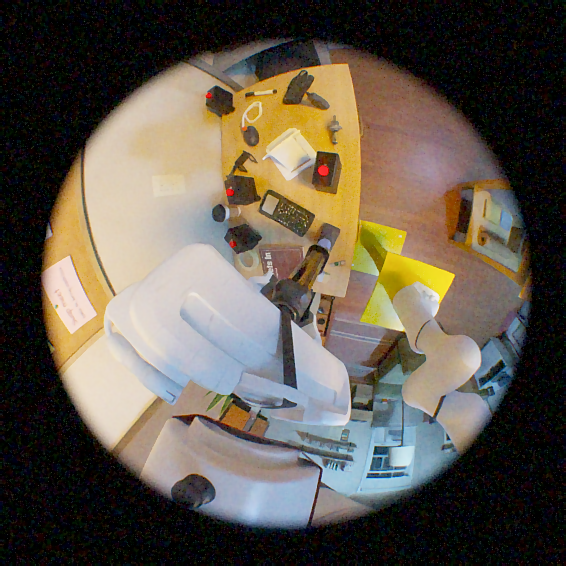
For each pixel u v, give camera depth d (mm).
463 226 512
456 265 681
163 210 278
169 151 207
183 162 268
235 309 77
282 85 157
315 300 882
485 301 536
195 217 395
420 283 364
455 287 752
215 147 344
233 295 81
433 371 151
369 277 1170
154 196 233
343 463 904
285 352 76
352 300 1360
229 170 400
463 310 755
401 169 610
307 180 339
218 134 321
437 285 337
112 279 176
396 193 731
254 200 377
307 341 110
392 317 485
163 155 198
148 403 226
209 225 463
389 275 419
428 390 145
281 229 454
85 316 95
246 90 182
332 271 456
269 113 239
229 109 222
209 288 70
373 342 1499
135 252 231
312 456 1138
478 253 333
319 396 85
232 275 88
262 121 262
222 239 546
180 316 50
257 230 491
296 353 93
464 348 103
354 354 1738
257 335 78
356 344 1629
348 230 370
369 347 1565
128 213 182
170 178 254
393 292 439
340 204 341
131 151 107
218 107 197
